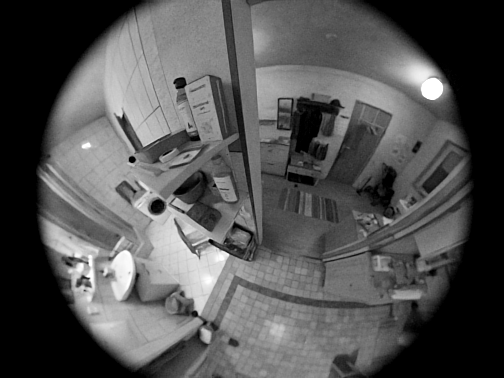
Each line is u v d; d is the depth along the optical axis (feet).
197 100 0.491
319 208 5.817
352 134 4.426
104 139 1.817
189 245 3.972
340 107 3.477
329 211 5.553
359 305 1.649
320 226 4.979
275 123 6.143
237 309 2.576
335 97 3.443
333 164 6.457
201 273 3.654
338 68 2.169
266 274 3.652
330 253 3.072
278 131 6.506
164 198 0.368
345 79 2.465
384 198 4.490
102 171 2.110
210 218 1.212
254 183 1.473
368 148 4.348
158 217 5.152
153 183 0.396
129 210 4.012
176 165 0.501
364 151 4.643
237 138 0.872
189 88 0.422
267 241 4.786
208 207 1.340
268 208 6.235
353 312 1.546
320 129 5.219
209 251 4.490
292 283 3.228
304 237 4.694
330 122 4.460
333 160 6.267
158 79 0.512
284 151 6.522
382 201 5.218
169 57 0.336
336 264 2.655
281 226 5.307
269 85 4.341
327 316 1.846
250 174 1.231
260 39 1.313
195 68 0.451
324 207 5.817
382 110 2.346
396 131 2.433
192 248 4.040
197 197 1.389
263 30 0.926
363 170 5.457
